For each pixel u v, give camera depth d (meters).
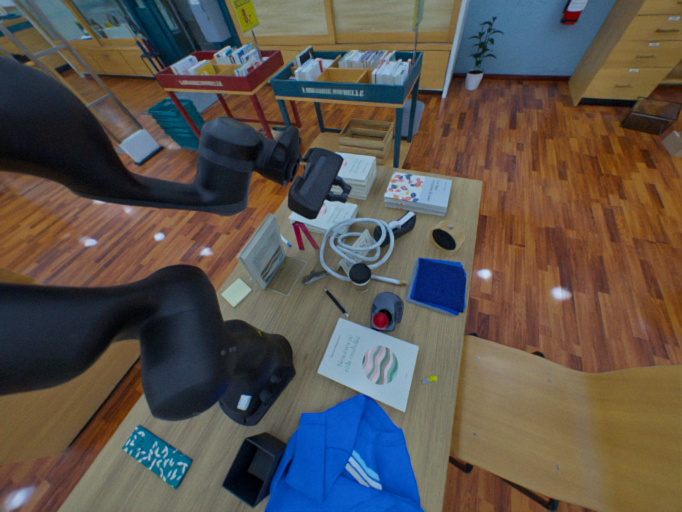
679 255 1.441
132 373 1.396
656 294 1.329
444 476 0.481
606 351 1.201
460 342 0.620
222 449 0.546
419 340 0.633
